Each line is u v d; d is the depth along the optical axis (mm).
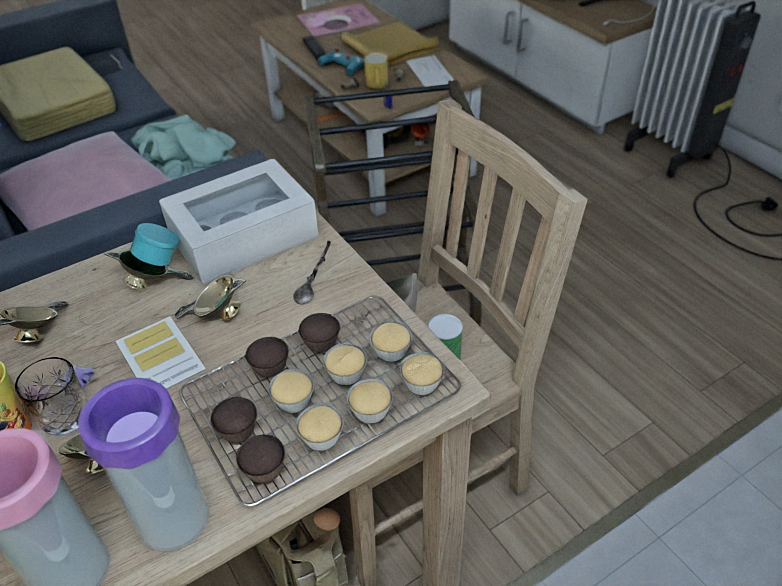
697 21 2507
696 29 2526
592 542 1767
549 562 1734
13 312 1265
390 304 1312
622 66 2879
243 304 1322
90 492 1053
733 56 2478
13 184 2003
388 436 1109
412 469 1929
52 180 1979
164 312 1312
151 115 2439
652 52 2741
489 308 1587
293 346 1245
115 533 1006
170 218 1373
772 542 1758
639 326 2274
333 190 2827
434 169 1575
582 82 2956
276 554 1548
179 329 1281
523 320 1497
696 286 2395
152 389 878
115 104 2445
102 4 2716
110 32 2786
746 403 2053
